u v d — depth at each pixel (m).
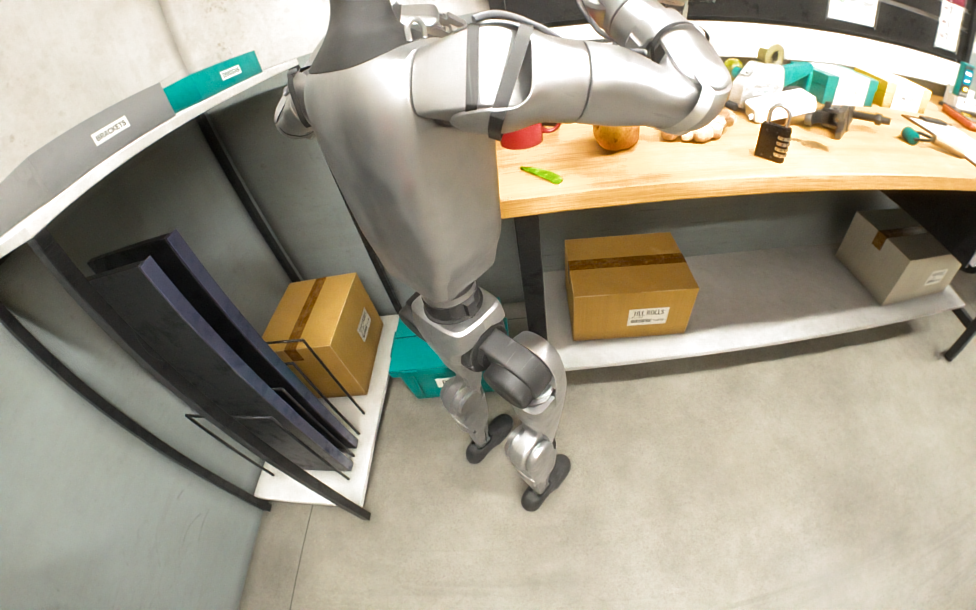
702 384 1.187
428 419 1.266
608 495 0.988
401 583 0.884
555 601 0.806
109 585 0.480
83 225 0.593
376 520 1.026
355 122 0.294
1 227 0.332
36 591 0.304
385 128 0.280
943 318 1.101
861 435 0.911
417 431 1.237
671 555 0.834
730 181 0.473
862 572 0.637
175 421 0.811
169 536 0.695
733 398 1.125
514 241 1.390
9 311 0.396
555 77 0.241
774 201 1.230
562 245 1.402
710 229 1.335
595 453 1.087
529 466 0.742
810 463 0.906
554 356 0.560
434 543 0.959
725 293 1.174
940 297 0.946
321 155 1.132
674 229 1.340
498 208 0.412
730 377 1.183
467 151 0.333
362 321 1.333
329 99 0.306
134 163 0.733
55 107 0.483
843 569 0.665
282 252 1.352
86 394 0.552
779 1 0.722
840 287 1.093
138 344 0.421
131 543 0.581
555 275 1.375
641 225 1.331
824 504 0.809
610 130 0.528
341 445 1.048
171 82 0.829
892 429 0.885
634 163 0.533
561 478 1.031
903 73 0.750
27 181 0.290
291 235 1.359
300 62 0.918
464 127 0.273
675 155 0.537
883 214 1.022
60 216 0.532
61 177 0.323
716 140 0.565
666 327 1.071
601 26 0.341
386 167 0.310
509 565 0.891
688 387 1.190
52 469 0.446
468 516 1.006
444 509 1.030
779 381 1.128
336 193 1.235
